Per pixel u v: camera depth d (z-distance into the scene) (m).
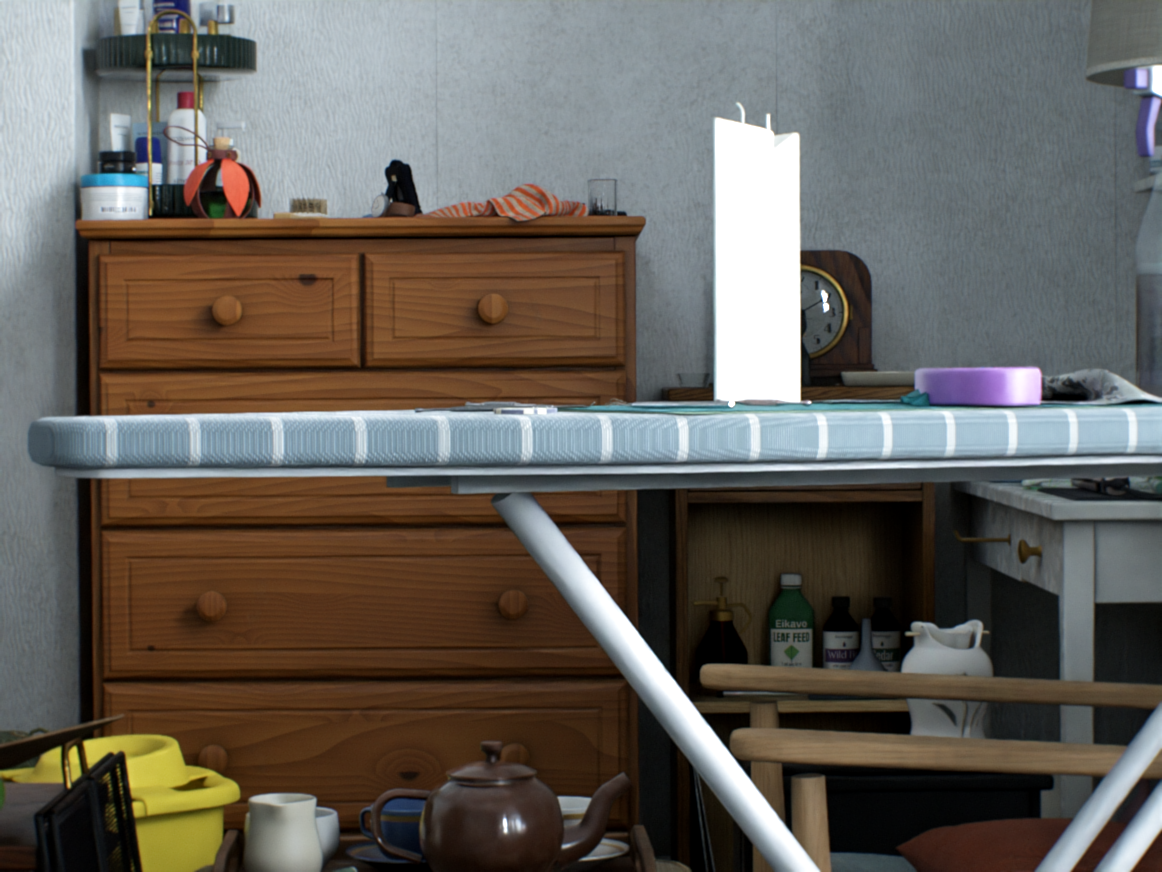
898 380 4.337
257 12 4.610
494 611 4.172
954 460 1.893
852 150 4.620
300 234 4.158
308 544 4.169
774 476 1.961
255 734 4.174
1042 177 4.622
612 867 2.995
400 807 3.016
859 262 4.473
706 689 4.420
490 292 4.163
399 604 4.171
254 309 4.162
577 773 4.178
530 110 4.616
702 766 2.007
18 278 4.379
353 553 4.170
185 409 4.164
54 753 3.620
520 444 1.788
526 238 4.181
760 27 4.615
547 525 1.952
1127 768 2.186
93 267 4.179
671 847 4.584
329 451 1.785
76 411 4.385
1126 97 4.620
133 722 4.173
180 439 1.782
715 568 4.605
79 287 4.413
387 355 4.164
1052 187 4.623
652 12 4.613
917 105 4.619
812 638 4.553
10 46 4.372
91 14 4.538
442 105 4.615
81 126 4.439
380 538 4.170
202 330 4.162
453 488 1.874
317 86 4.613
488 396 4.166
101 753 3.672
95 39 4.576
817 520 4.604
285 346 4.163
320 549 4.169
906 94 4.618
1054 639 4.637
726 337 2.092
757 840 2.026
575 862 2.924
